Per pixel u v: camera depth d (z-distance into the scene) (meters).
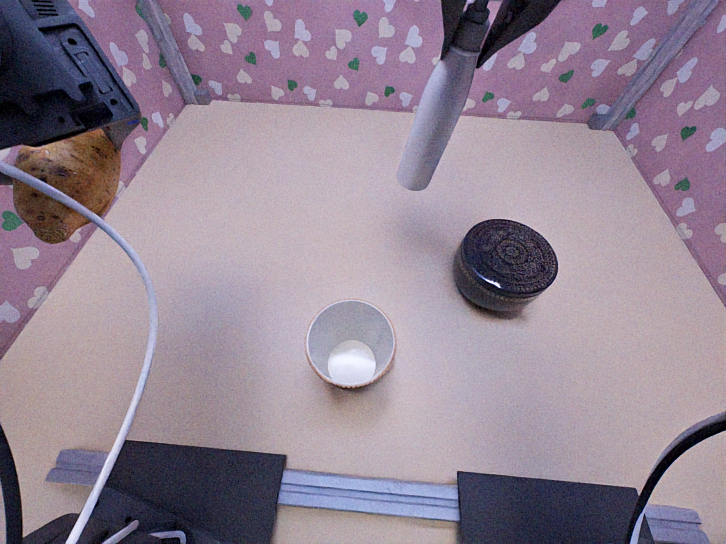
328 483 0.314
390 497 0.312
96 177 0.211
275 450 0.354
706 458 0.358
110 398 0.382
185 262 0.495
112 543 0.146
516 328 0.443
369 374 0.400
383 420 0.374
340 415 0.376
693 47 0.549
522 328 0.444
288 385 0.394
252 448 0.355
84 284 0.470
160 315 0.444
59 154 0.197
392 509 0.303
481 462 0.352
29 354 0.410
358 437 0.363
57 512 0.320
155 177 0.605
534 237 0.430
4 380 0.391
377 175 0.620
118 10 0.541
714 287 0.486
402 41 0.621
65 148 0.200
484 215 0.565
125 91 0.169
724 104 0.492
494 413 0.381
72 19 0.152
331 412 0.378
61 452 0.324
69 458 0.321
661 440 0.368
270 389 0.391
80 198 0.202
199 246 0.514
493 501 0.303
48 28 0.149
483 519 0.295
